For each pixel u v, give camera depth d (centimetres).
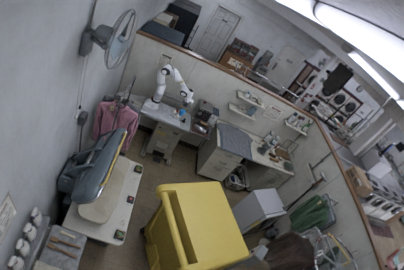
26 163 112.9
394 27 43.0
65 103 148.2
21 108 89.1
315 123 375.4
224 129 373.6
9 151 89.0
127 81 347.3
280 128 397.6
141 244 267.4
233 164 367.2
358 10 56.4
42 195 157.2
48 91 112.9
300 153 387.3
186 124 335.5
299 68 824.0
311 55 782.1
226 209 204.4
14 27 60.6
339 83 498.4
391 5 32.6
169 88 354.1
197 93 358.3
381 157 475.7
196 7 592.3
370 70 216.7
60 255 144.4
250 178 418.6
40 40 82.4
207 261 159.6
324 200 265.6
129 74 338.8
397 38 46.2
